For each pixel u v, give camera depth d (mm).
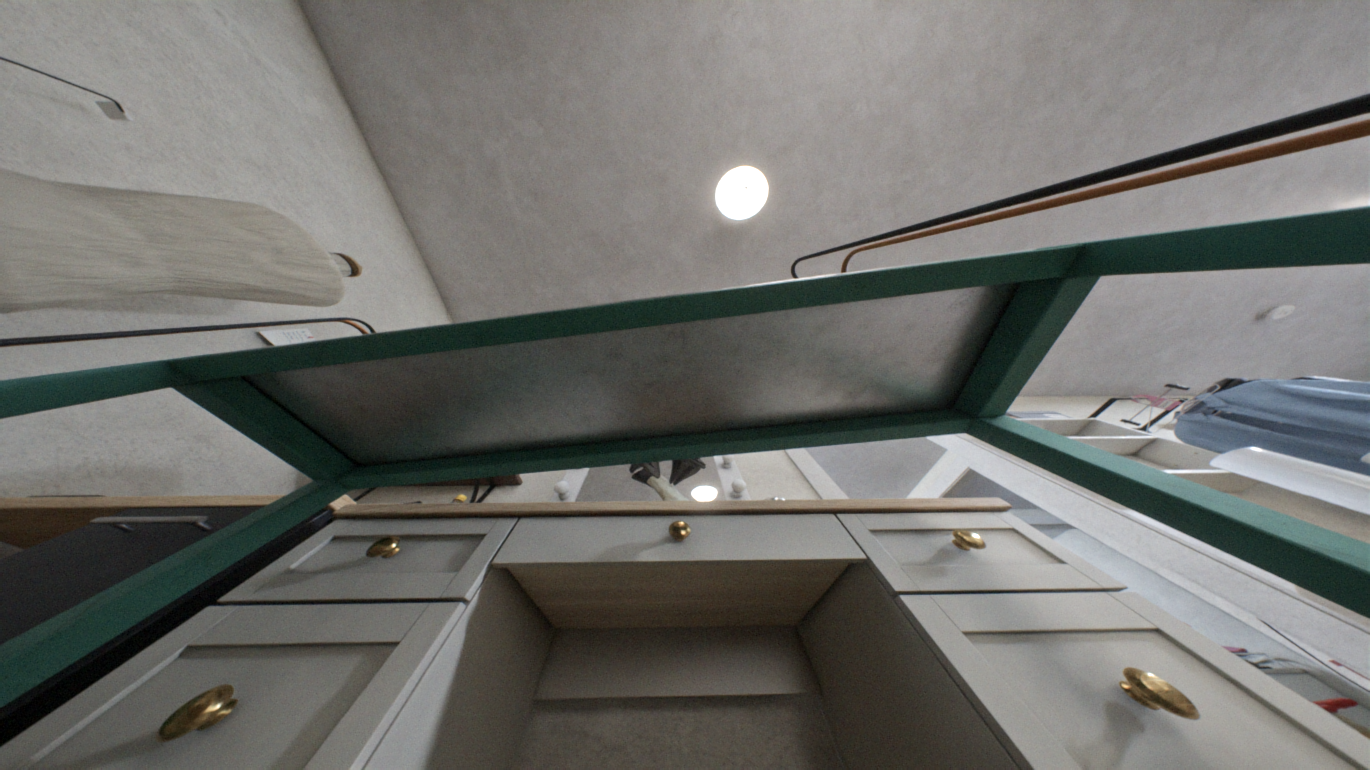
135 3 681
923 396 369
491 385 348
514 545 389
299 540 458
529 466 389
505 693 397
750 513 450
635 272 1536
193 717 215
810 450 2418
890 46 1067
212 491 790
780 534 407
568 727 489
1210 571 803
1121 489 238
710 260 1506
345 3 990
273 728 228
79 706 236
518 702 431
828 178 1303
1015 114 1184
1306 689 1989
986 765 234
